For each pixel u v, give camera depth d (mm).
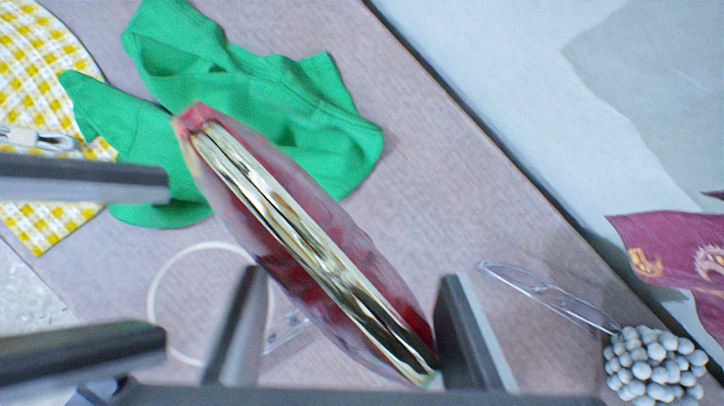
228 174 128
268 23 434
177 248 407
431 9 406
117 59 415
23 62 404
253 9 433
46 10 409
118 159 404
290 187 134
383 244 429
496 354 121
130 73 415
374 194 432
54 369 97
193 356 401
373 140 422
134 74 415
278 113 415
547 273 446
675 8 238
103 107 394
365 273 134
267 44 432
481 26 370
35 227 393
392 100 442
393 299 138
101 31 415
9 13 405
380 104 440
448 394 94
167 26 415
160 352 116
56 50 407
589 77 320
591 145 374
